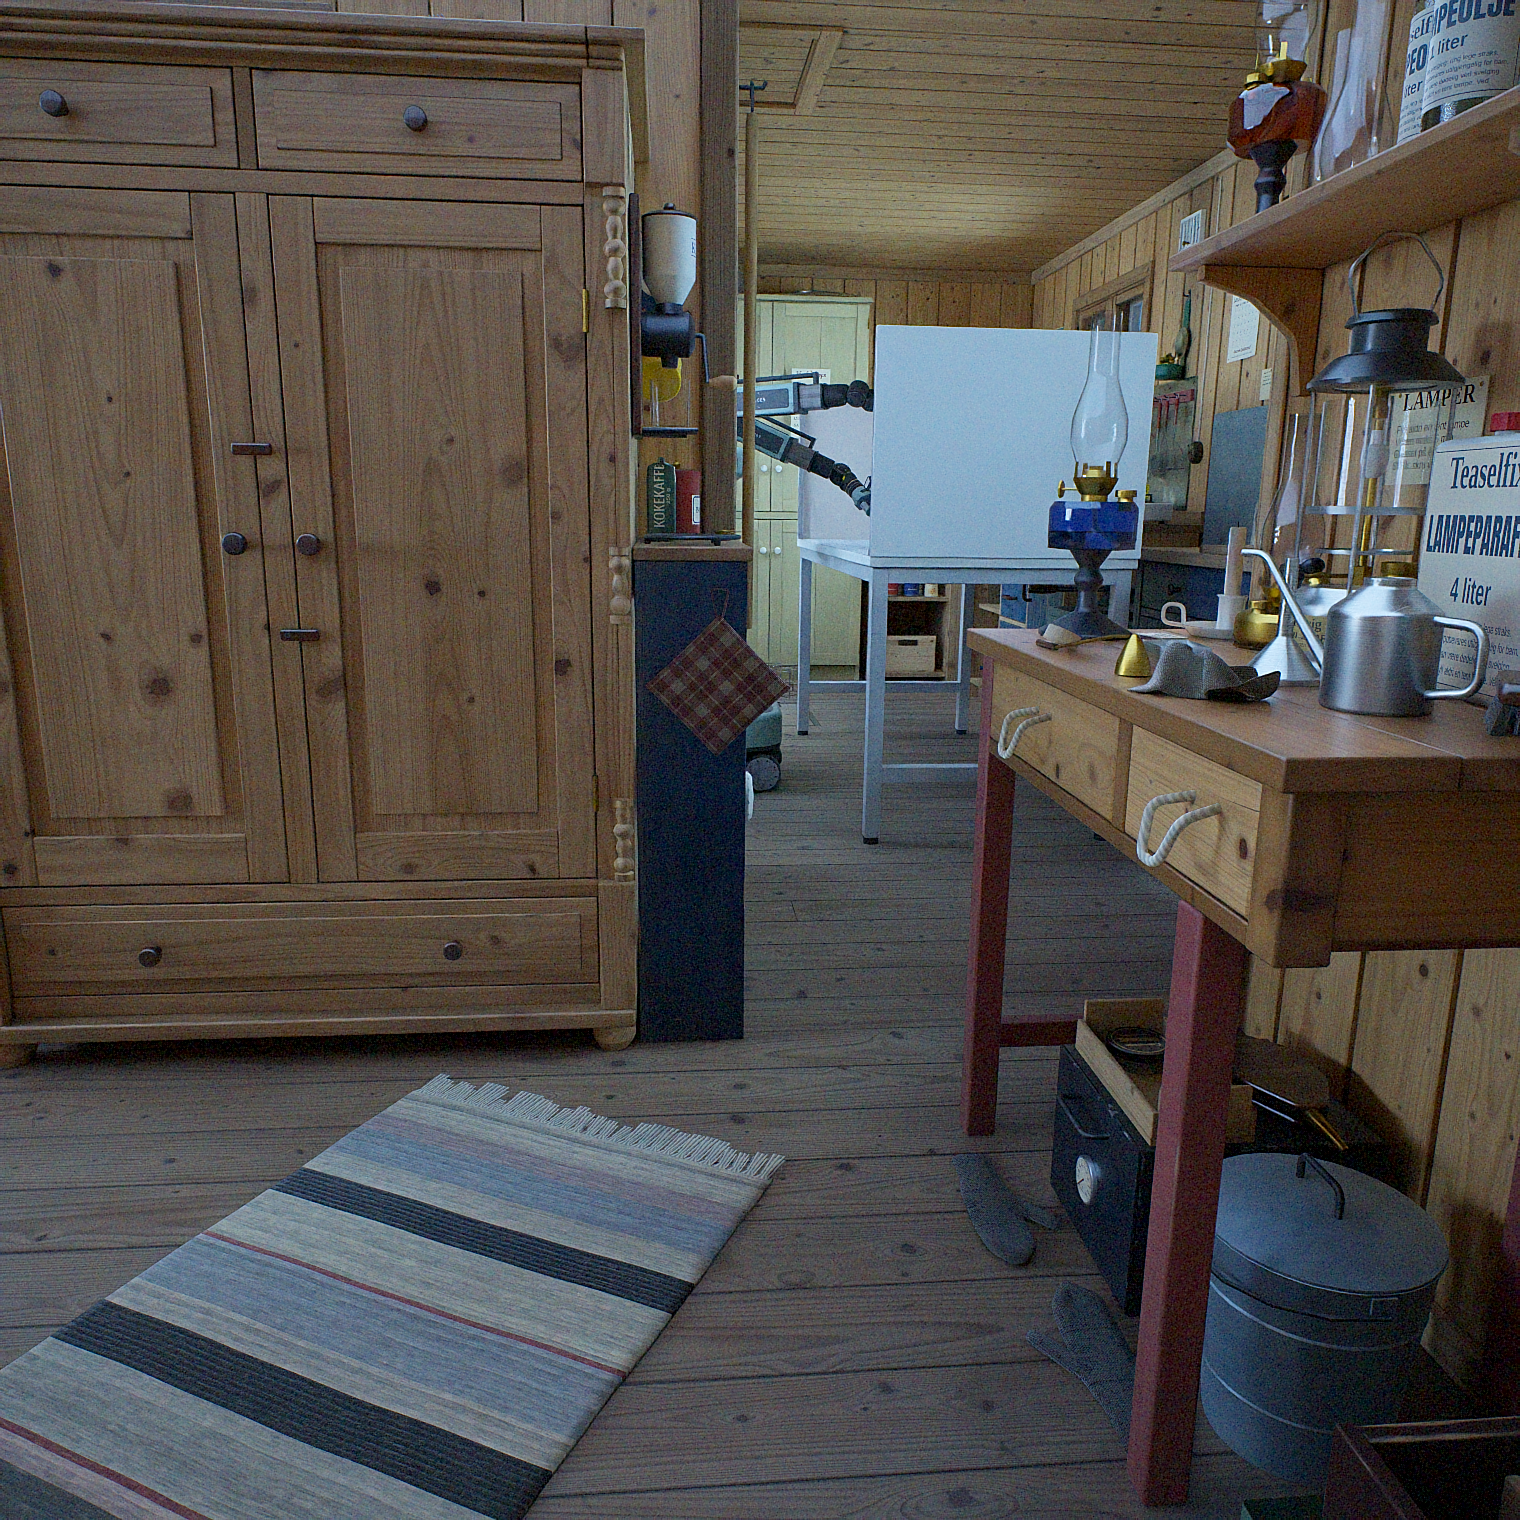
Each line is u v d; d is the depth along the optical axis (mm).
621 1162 1657
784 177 4628
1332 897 849
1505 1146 1205
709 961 2022
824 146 4223
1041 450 3055
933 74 3511
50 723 1815
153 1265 1421
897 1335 1327
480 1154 1672
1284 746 840
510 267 1742
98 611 1786
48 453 1731
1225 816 932
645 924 1997
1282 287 1520
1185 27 3146
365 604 1820
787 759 4349
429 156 1689
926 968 2388
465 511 1804
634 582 1871
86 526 1758
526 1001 1983
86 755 1831
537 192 1713
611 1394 1231
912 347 2967
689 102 2205
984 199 4917
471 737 1880
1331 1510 909
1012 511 3082
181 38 1600
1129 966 2413
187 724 1835
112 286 1691
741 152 4316
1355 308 1184
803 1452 1161
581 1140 1713
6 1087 1858
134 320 1703
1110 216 5173
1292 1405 1108
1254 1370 1125
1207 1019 996
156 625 1798
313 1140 1716
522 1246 1466
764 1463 1147
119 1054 1973
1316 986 1554
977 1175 1629
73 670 1801
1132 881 2968
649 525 2112
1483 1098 1237
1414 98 1166
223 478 1758
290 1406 1202
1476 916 877
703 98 2204
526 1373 1252
